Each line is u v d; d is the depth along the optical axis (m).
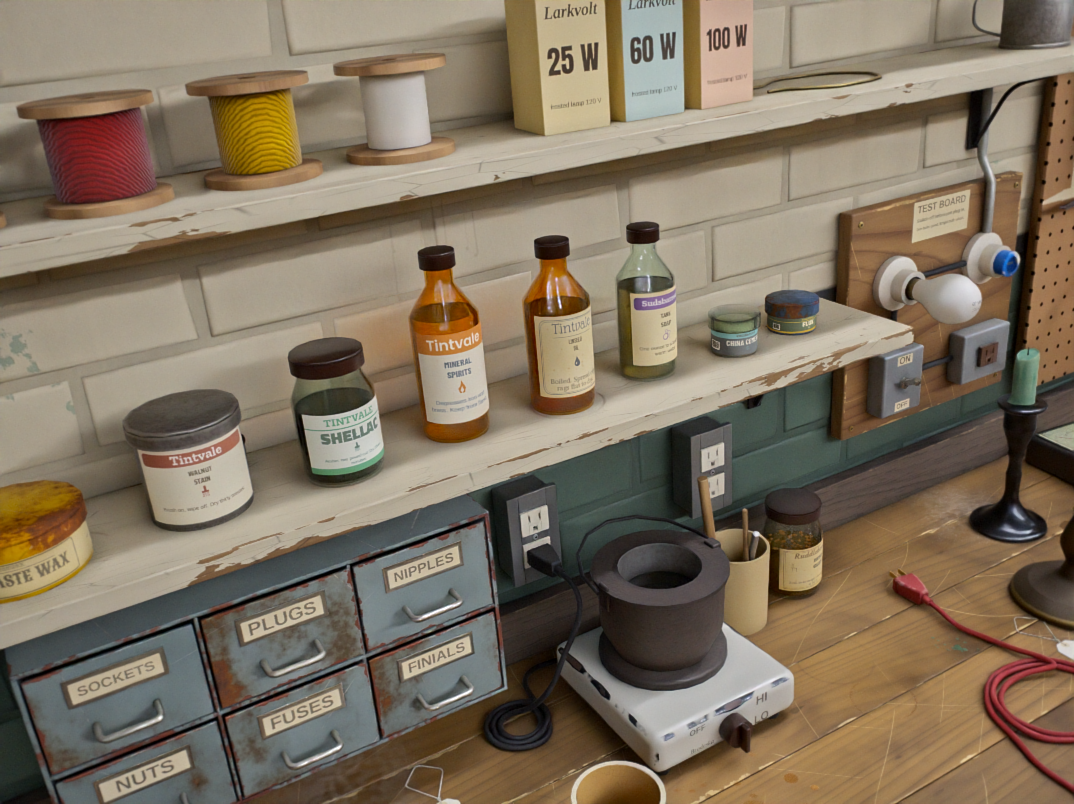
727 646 1.089
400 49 0.919
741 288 1.206
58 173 0.714
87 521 0.858
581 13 0.856
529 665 1.178
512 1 0.875
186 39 0.828
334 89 0.899
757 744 1.035
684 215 1.132
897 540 1.356
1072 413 1.598
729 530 1.223
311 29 0.872
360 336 0.983
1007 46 1.181
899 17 1.197
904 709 1.065
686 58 0.944
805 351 1.080
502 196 1.015
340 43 0.888
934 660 1.131
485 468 0.894
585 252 1.085
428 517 0.931
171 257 0.875
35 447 0.867
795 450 1.342
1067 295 1.491
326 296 0.953
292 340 0.951
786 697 1.046
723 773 1.003
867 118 1.224
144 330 0.882
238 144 0.763
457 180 0.796
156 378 0.899
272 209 0.732
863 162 1.242
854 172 1.240
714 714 1.002
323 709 0.907
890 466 1.413
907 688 1.093
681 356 1.094
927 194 1.286
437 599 0.933
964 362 1.378
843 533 1.382
